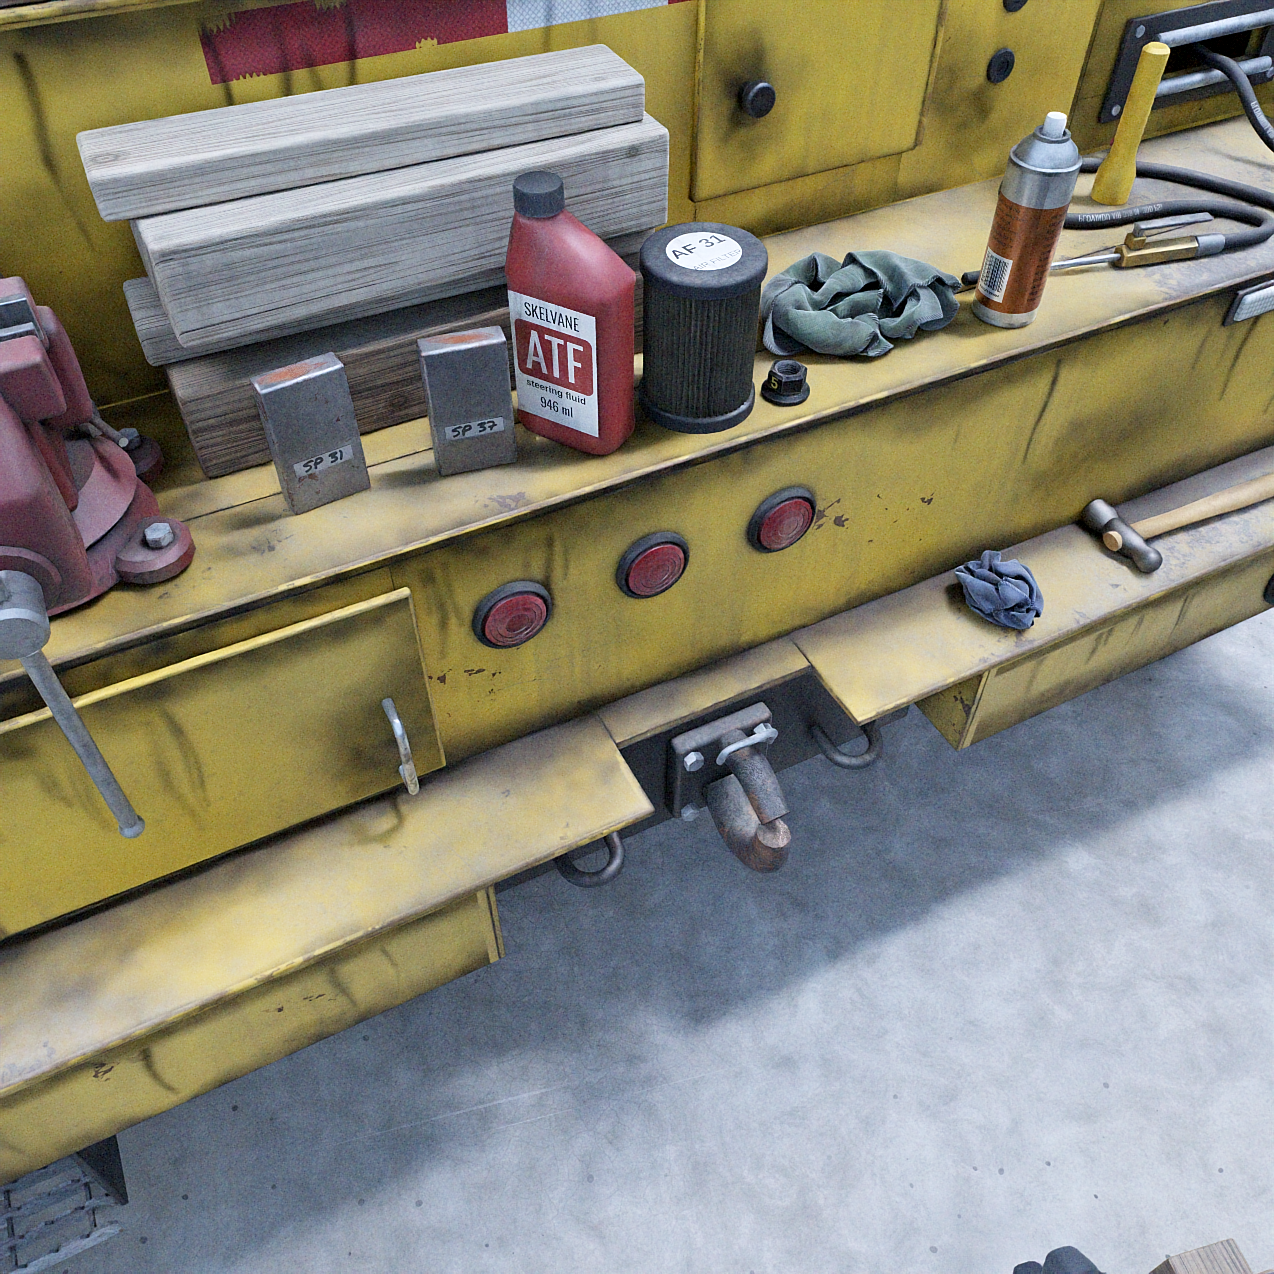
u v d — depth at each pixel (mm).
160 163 829
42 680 726
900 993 1623
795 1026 1589
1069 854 1783
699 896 1729
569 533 991
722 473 1031
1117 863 1772
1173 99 1428
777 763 1345
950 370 1092
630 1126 1494
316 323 968
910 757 1912
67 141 888
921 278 1116
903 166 1298
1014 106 1316
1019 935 1686
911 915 1708
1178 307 1189
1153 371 1250
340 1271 1375
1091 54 1323
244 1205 1426
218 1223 1412
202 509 948
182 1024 973
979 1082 1536
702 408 1009
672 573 1074
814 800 1851
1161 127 1462
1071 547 1361
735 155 1169
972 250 1253
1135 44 1337
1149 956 1664
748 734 1218
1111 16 1301
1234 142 1446
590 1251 1392
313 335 969
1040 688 1338
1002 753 1918
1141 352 1214
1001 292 1117
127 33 858
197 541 920
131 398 1053
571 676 1129
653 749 1196
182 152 839
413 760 1082
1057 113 1021
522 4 980
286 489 921
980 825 1819
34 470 684
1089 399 1228
